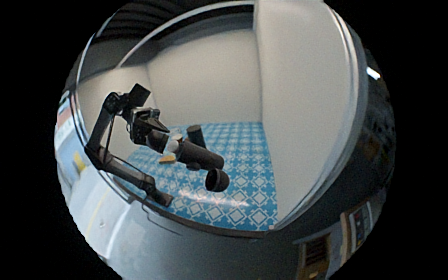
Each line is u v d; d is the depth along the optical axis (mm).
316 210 824
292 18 81
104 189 1274
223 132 957
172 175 579
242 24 767
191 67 873
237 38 644
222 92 983
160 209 387
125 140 779
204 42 703
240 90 939
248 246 723
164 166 654
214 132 981
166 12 480
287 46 180
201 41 698
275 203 368
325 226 580
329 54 59
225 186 245
